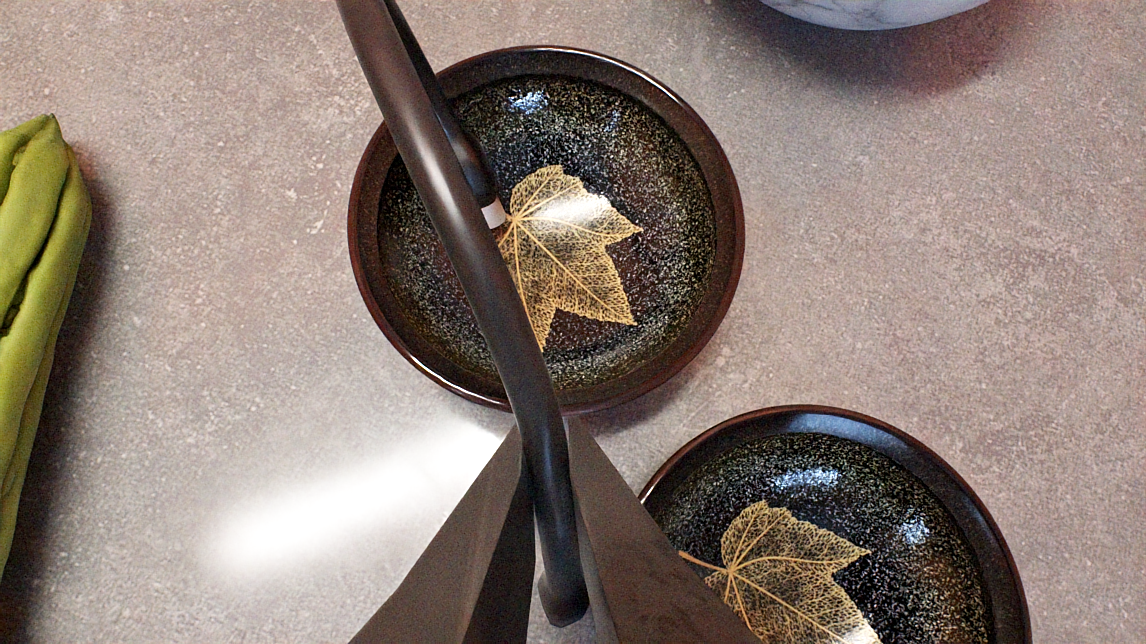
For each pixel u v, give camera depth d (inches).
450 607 3.02
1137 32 9.69
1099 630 7.68
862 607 7.01
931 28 9.41
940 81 9.22
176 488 7.21
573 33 8.91
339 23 8.66
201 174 8.04
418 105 3.57
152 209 7.89
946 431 8.07
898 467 6.66
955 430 8.08
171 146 8.09
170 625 6.90
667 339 6.93
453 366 6.30
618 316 7.44
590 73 7.14
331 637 7.00
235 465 7.31
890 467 6.72
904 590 6.90
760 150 8.74
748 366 8.05
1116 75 9.49
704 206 7.22
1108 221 8.93
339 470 7.39
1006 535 7.84
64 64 8.21
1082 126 9.24
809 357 8.14
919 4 7.04
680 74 8.90
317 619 7.03
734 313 8.19
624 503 3.58
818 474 7.00
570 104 7.51
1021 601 6.12
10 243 6.47
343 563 7.17
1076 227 8.87
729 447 6.36
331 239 7.99
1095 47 9.57
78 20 8.36
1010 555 6.20
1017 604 6.13
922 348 8.29
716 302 6.59
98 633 6.83
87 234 7.38
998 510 7.90
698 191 7.27
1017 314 8.50
